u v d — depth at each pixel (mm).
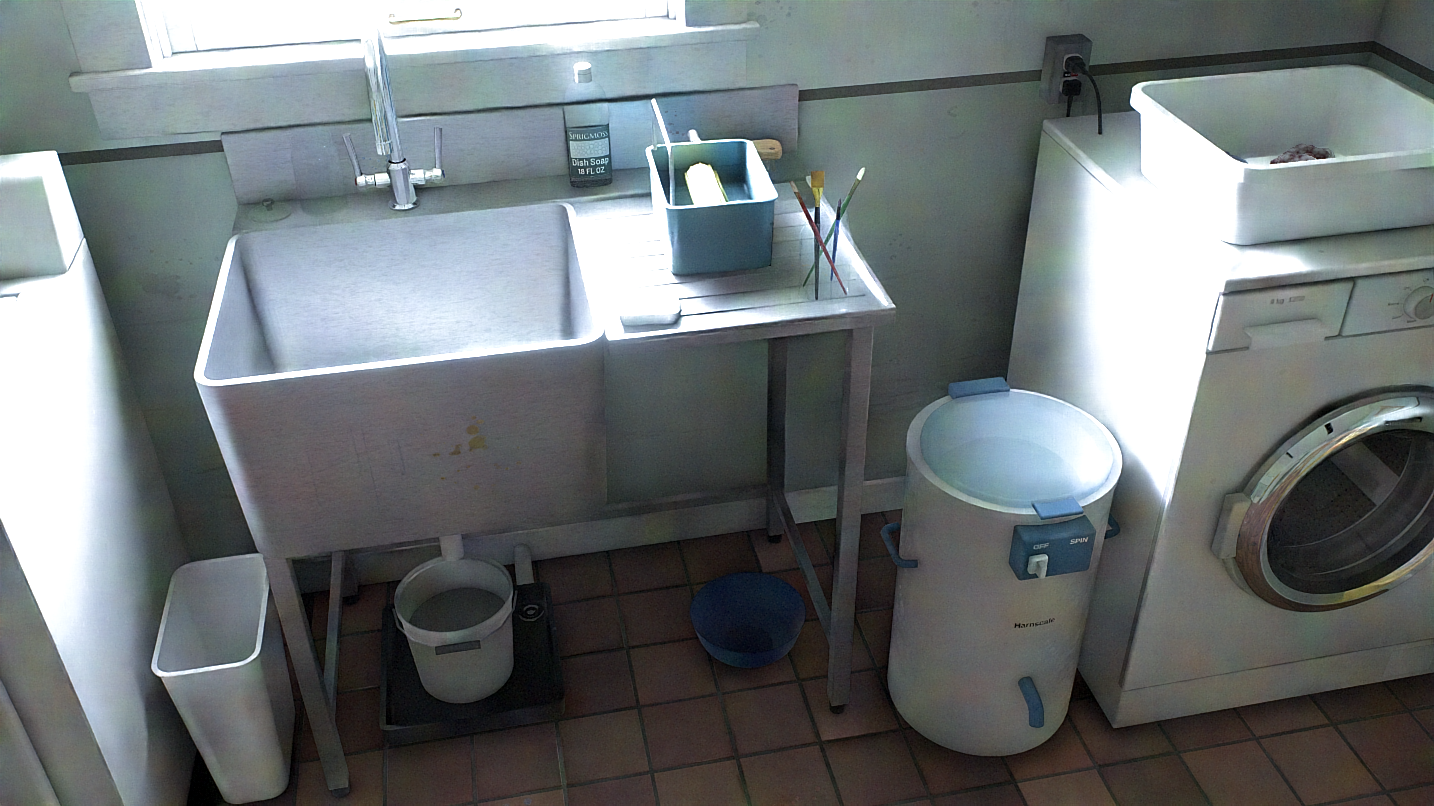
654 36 2146
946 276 2574
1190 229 1926
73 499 1838
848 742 2328
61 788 1842
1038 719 2105
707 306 1884
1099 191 2123
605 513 2657
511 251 2201
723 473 2741
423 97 2138
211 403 1730
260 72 2048
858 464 2050
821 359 2625
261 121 2106
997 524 1957
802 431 2721
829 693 2369
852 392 1967
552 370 1803
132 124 2066
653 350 1817
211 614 2277
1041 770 2270
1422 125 1984
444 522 1928
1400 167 1814
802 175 2253
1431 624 2341
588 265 1999
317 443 1795
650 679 2463
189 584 2228
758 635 2552
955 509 1984
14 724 1724
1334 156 2082
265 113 2100
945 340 2663
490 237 2180
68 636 1752
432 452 1845
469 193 2206
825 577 2700
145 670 2069
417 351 2265
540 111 2191
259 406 1740
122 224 2171
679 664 2495
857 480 2069
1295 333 1836
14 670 1707
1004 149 2438
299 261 2133
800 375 2637
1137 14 2337
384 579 2696
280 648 2276
